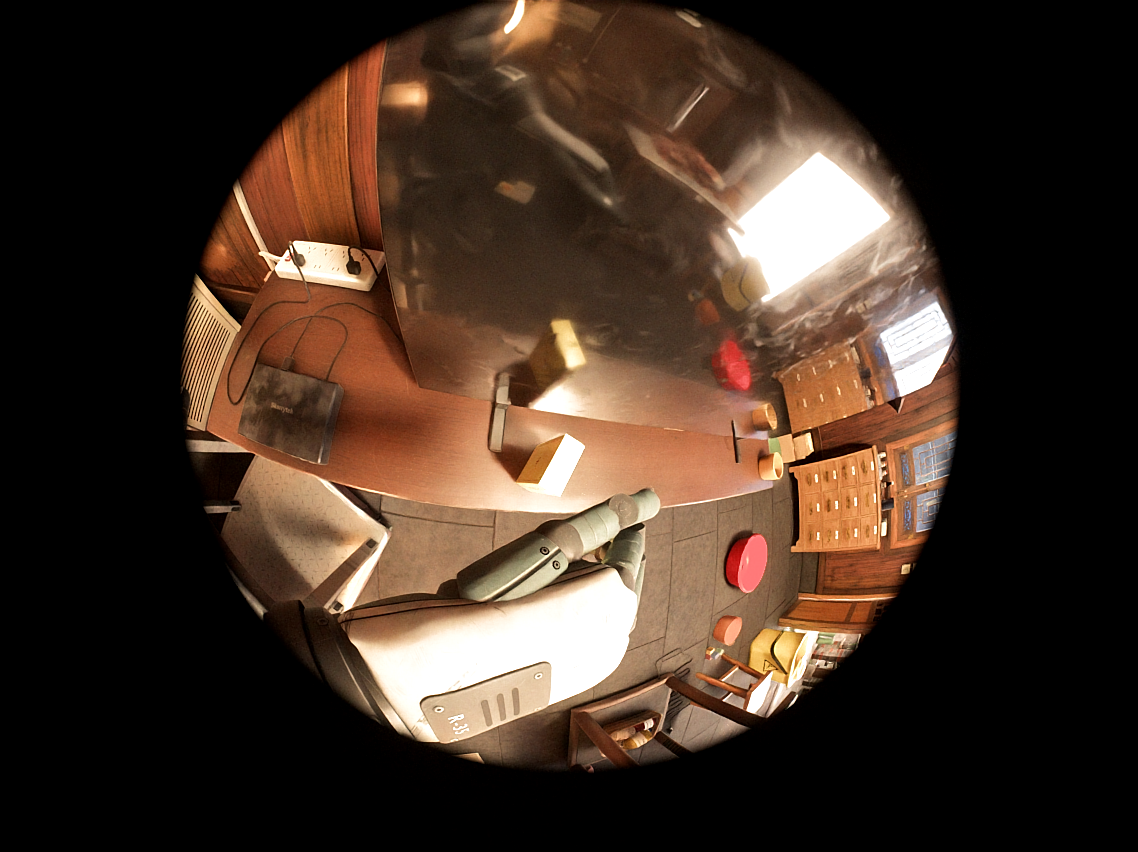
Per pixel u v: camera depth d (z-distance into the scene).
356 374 0.335
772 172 0.066
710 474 0.585
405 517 0.704
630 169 0.082
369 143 0.215
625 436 0.514
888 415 1.199
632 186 0.089
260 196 0.189
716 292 0.145
